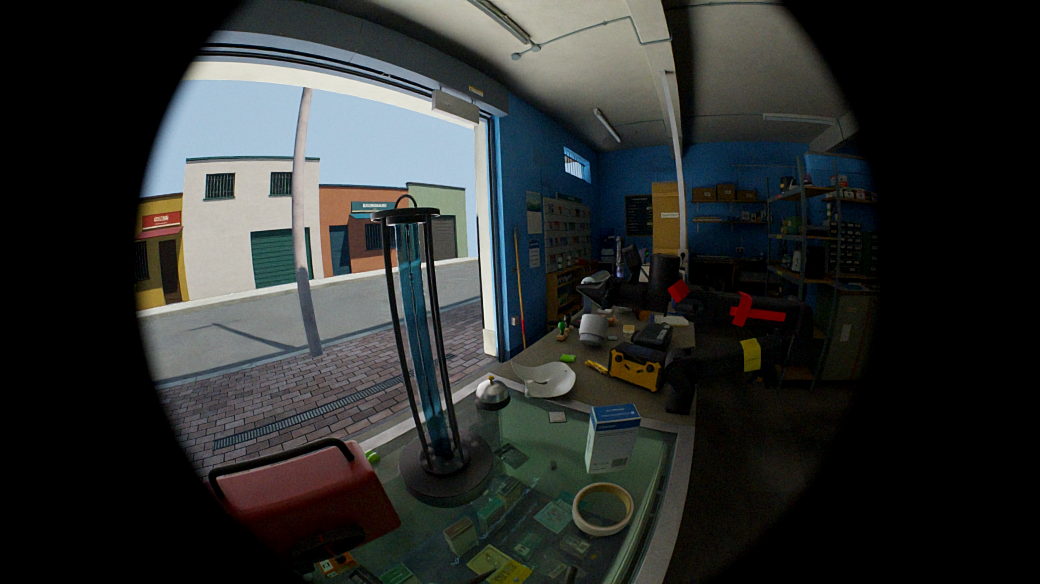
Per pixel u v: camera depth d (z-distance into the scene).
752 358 0.337
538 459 0.629
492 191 2.418
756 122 2.217
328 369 2.273
